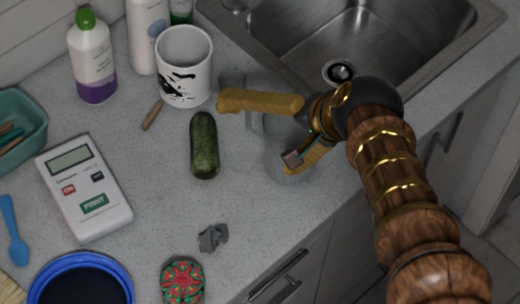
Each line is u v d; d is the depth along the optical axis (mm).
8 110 1717
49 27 1733
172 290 1481
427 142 2012
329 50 2148
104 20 1846
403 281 835
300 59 2128
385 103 1142
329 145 1282
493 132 2340
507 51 1888
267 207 1656
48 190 1651
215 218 1638
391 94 1153
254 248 1609
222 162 1703
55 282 1551
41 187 1653
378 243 927
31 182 1658
